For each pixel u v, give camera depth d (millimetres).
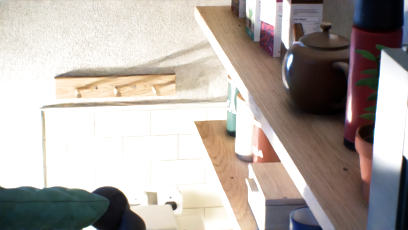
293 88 1703
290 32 1884
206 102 2763
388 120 863
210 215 2884
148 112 2747
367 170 1374
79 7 2626
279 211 1899
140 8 2653
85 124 2729
